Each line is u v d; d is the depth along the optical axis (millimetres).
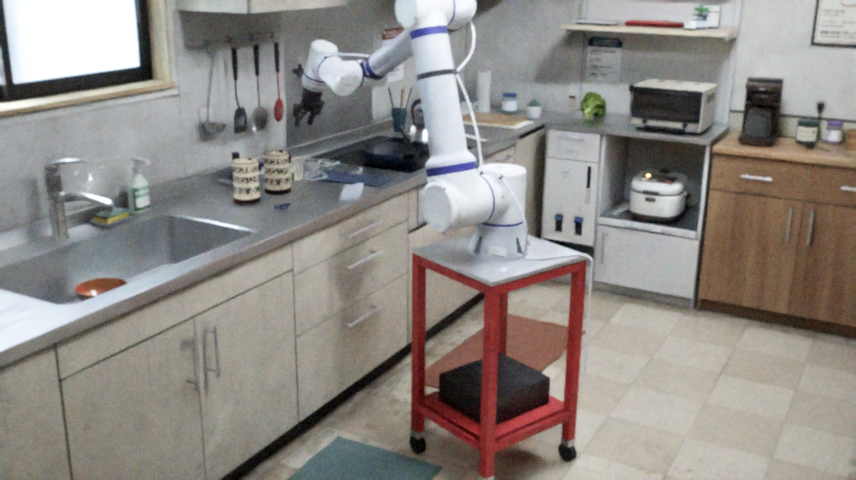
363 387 3743
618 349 4121
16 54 2830
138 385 2503
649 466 3188
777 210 4239
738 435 3398
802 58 4452
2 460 2146
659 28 4500
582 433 3402
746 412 3568
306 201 3312
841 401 3663
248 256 2808
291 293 3075
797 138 4381
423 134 4099
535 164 4879
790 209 4167
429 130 2783
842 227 4119
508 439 2964
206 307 2702
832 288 4209
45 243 2819
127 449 2504
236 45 3572
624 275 4699
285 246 3003
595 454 3261
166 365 2589
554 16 5009
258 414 3015
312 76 3302
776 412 3570
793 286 4293
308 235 3110
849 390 3755
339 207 3235
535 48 5112
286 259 3020
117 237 2985
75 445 2337
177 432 2675
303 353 3195
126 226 3013
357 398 3651
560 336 4242
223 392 2835
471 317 4465
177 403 2655
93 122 3013
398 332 3796
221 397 2830
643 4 4732
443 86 2750
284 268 3017
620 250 4674
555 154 4714
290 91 3918
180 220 3128
